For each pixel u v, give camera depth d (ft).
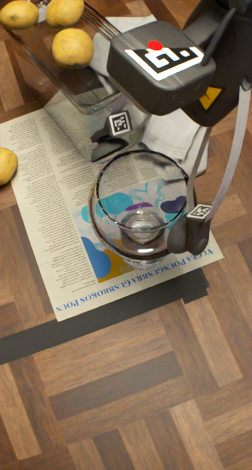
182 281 1.871
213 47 0.836
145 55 0.854
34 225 1.967
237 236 1.936
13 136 2.131
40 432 1.664
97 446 1.644
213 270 1.886
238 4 0.782
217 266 1.892
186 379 1.733
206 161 2.029
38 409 1.697
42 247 1.931
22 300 1.853
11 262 1.911
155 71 0.838
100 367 1.755
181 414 1.685
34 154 2.092
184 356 1.765
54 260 1.910
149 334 1.798
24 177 2.050
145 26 0.893
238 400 1.697
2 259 1.917
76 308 1.838
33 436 1.658
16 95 2.222
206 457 1.621
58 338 1.796
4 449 1.637
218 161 2.065
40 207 1.996
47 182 2.039
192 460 1.618
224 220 1.963
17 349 1.781
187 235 1.388
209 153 2.080
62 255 1.917
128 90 0.897
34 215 1.983
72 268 1.897
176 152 2.013
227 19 0.806
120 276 1.882
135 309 1.834
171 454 1.629
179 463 1.615
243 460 1.610
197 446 1.638
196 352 1.769
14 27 1.716
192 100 0.913
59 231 1.955
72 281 1.877
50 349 1.782
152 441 1.649
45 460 1.624
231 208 1.982
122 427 1.671
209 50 0.841
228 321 1.810
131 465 1.616
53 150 2.097
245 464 1.604
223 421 1.670
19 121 2.161
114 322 1.816
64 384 1.732
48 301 1.851
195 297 1.847
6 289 1.870
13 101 2.209
